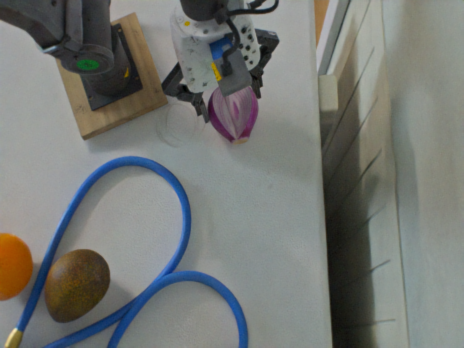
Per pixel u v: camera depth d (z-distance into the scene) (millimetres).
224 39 685
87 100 836
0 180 830
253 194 825
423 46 588
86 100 836
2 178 831
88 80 794
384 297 758
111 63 721
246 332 774
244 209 821
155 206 822
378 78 760
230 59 661
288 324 788
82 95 837
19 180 830
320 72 1205
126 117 831
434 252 568
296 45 873
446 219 534
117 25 856
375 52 774
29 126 847
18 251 750
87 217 819
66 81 842
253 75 789
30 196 826
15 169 834
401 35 664
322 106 870
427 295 593
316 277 801
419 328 622
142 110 834
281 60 868
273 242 811
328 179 1196
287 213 819
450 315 531
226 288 786
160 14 884
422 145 596
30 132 845
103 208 822
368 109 824
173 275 780
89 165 835
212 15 653
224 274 802
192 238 812
